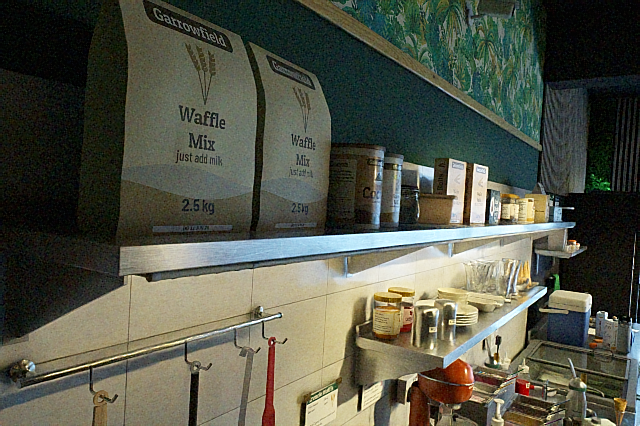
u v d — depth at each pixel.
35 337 0.677
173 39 0.603
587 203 4.642
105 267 0.476
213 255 0.566
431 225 1.292
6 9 0.621
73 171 0.706
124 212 0.550
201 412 0.947
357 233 0.846
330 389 1.314
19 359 0.661
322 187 0.913
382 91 1.482
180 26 0.626
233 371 1.014
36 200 0.666
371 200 0.961
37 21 0.652
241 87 0.689
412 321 1.498
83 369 0.674
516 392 2.440
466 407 1.907
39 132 0.664
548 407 2.111
